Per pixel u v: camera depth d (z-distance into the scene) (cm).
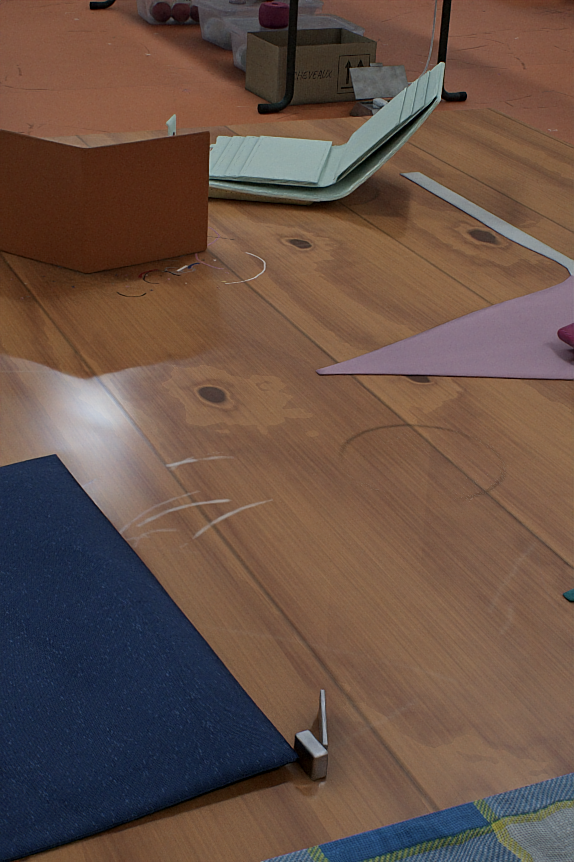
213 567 51.4
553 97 452.1
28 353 67.3
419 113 87.4
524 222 88.5
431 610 49.6
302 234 84.5
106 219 76.2
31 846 38.3
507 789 41.4
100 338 69.3
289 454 59.4
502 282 78.9
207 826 39.5
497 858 38.8
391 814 40.3
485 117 111.5
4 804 39.6
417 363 68.2
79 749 41.6
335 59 426.8
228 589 50.1
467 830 39.7
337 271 79.2
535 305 75.8
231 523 54.2
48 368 65.9
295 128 105.9
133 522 53.9
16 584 48.7
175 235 79.4
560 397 65.8
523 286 78.5
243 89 442.1
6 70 449.6
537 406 64.8
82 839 38.8
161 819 39.6
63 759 41.3
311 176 89.4
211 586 50.3
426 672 46.3
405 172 97.0
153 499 55.6
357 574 51.4
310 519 54.7
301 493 56.5
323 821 39.9
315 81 426.9
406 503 56.2
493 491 57.4
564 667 46.9
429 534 54.2
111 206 76.1
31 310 72.1
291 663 46.4
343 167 88.7
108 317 71.7
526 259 82.5
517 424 63.0
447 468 59.0
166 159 77.1
